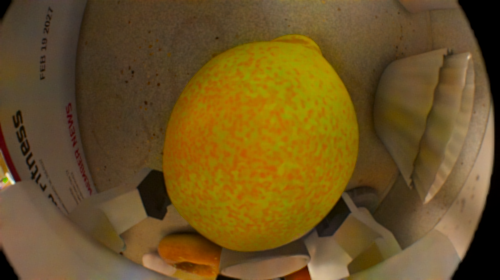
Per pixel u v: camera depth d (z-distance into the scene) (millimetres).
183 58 80
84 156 109
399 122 58
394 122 64
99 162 111
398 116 60
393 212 117
